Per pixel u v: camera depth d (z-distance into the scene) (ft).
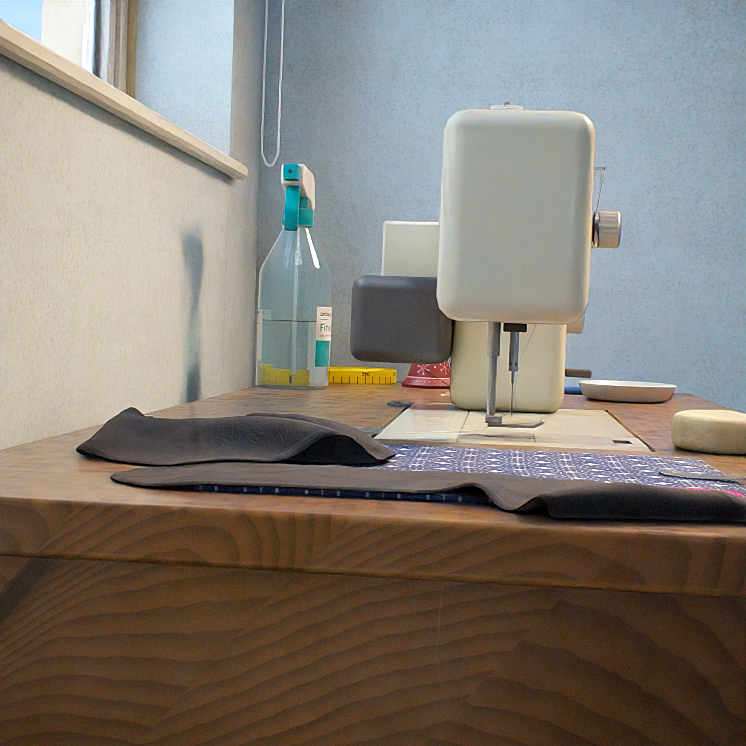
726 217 5.348
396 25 5.457
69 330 3.210
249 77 5.256
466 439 2.808
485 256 2.744
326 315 4.447
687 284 5.376
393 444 2.626
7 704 1.755
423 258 3.970
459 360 3.691
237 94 5.042
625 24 5.358
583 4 5.373
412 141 5.470
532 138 2.724
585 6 5.372
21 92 2.833
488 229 2.741
